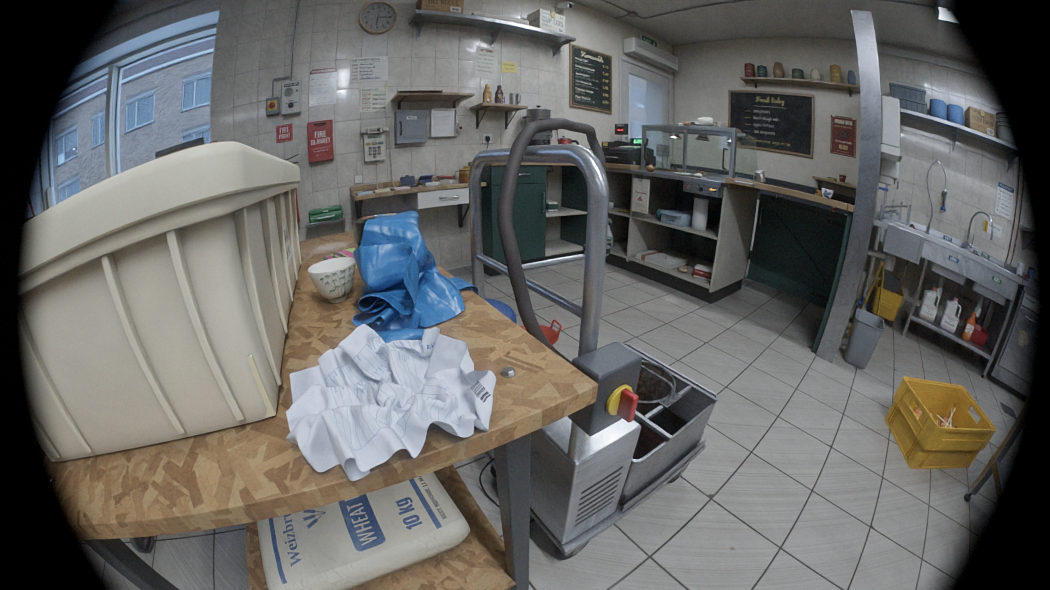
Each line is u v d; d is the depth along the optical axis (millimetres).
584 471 537
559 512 607
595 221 373
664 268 2561
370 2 1701
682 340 1797
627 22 2940
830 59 1868
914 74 1121
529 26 2238
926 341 1510
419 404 226
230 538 578
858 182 1131
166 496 122
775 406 1212
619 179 3088
